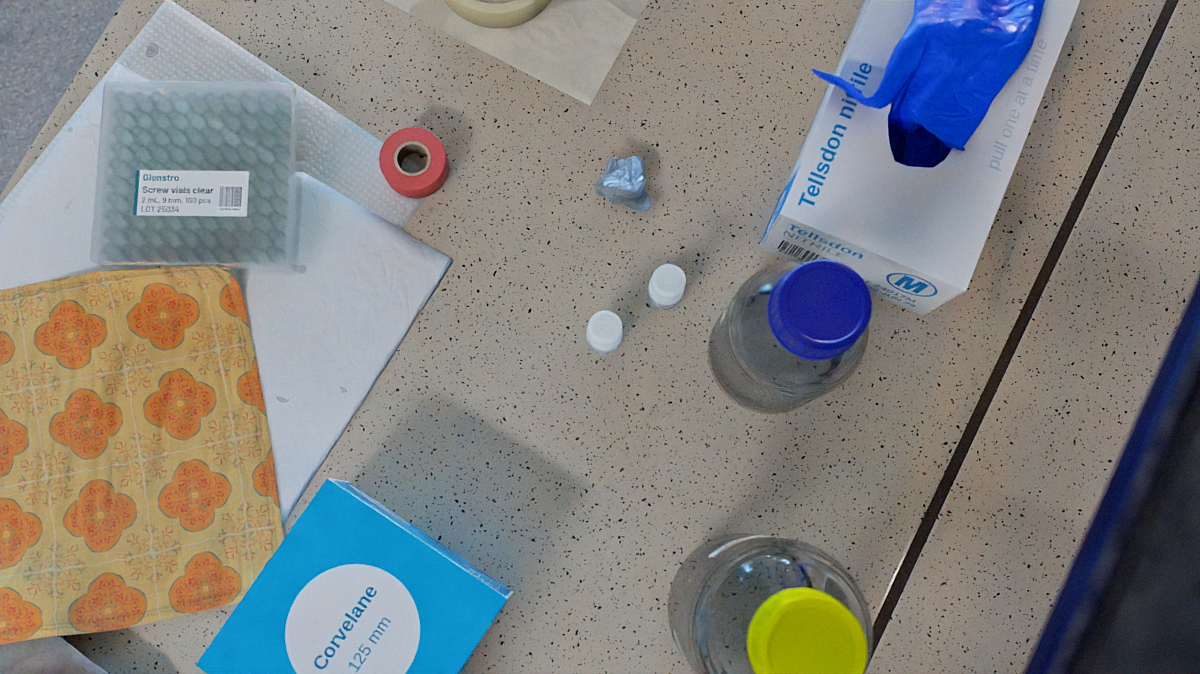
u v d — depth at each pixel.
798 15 0.802
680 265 0.771
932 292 0.713
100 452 0.741
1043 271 0.776
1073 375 0.765
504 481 0.746
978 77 0.696
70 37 1.732
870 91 0.703
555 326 0.763
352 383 0.753
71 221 0.766
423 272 0.765
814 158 0.695
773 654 0.509
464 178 0.778
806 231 0.700
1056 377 0.764
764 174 0.783
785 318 0.583
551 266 0.769
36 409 0.745
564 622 0.732
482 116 0.785
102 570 0.730
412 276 0.765
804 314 0.584
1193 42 0.804
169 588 0.730
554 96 0.789
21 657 0.720
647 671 0.728
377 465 0.746
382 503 0.742
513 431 0.751
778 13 0.802
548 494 0.745
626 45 0.796
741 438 0.753
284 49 0.790
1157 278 0.776
